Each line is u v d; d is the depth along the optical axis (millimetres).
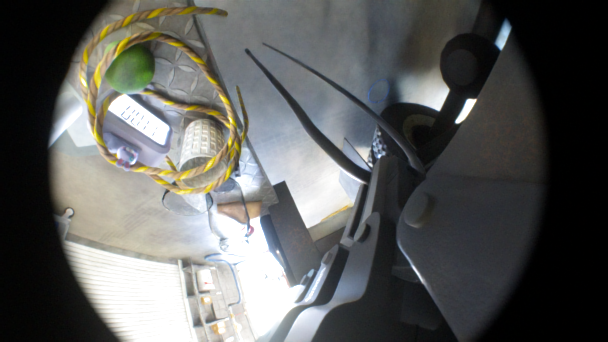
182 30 140
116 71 88
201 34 159
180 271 1951
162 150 186
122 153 128
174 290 1632
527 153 100
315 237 804
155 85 172
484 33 352
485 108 150
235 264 3253
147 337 797
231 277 3180
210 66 198
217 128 260
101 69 73
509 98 107
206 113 251
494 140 151
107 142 116
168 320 1201
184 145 215
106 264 919
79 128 248
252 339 2226
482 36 366
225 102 235
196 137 217
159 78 169
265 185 477
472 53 418
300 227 519
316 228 833
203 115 250
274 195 539
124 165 129
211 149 213
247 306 2861
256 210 528
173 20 124
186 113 232
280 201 585
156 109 197
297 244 485
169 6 108
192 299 1853
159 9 98
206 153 202
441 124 890
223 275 2984
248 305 2877
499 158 148
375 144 1248
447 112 803
